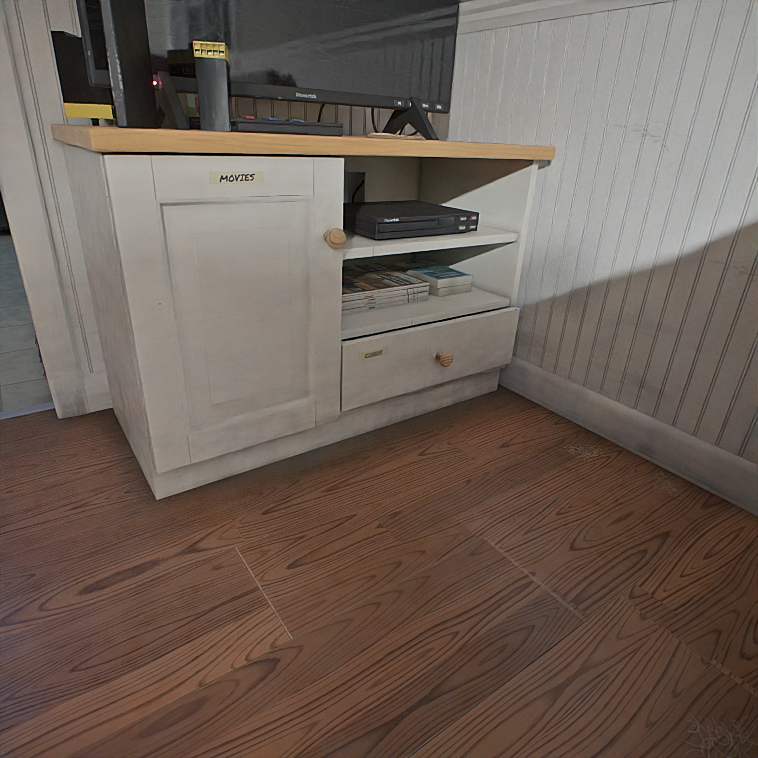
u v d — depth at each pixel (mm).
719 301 904
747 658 658
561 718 580
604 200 1036
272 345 869
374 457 1037
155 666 616
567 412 1212
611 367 1103
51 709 564
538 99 1107
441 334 1094
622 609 722
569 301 1153
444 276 1215
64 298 1033
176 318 765
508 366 1333
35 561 753
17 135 893
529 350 1276
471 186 1238
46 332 1039
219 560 772
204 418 854
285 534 829
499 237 1124
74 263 1027
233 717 566
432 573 768
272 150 734
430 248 1023
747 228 845
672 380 1002
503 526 868
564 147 1082
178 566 758
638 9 907
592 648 664
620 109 971
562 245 1137
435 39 1063
